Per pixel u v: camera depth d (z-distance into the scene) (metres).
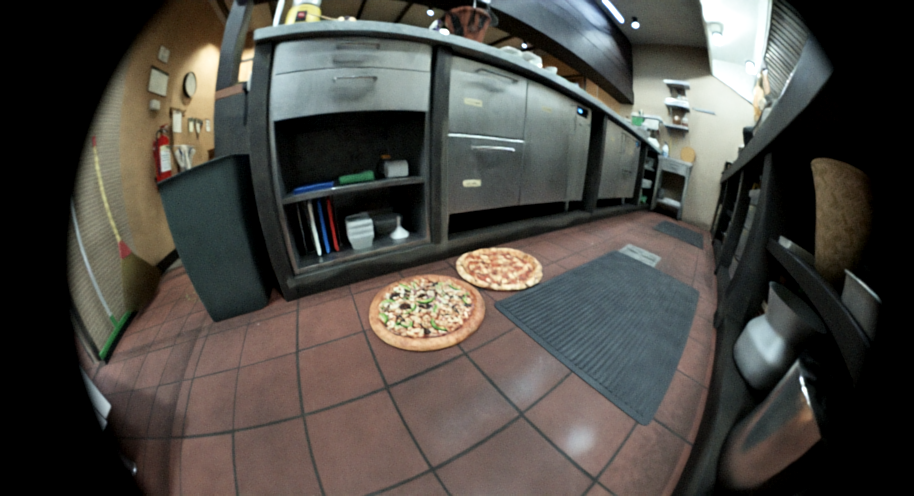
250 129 0.364
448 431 0.345
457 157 0.837
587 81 2.850
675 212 2.442
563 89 0.971
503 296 0.747
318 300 0.657
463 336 0.558
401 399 0.398
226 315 0.474
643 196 2.569
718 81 1.189
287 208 0.614
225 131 0.548
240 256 0.468
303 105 0.441
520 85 0.842
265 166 0.441
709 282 0.846
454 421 0.365
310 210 0.648
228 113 0.517
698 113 1.669
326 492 0.192
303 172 0.900
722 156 1.608
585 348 0.529
